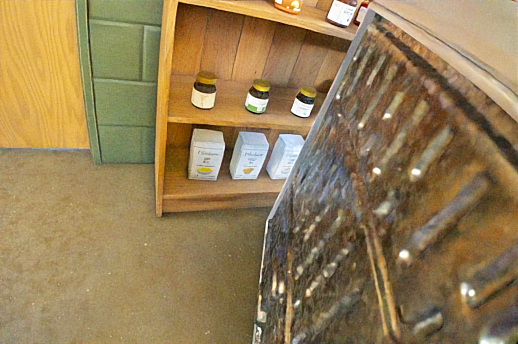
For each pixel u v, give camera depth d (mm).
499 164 193
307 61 1072
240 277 950
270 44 980
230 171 1155
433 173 269
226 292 897
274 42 979
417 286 245
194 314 817
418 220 273
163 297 829
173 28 594
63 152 1139
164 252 942
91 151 1120
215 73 1001
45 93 946
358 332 312
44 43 829
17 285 712
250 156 1057
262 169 1232
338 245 439
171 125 1105
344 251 422
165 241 974
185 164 1122
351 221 420
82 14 748
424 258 248
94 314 732
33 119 997
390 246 307
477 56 231
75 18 767
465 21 267
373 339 281
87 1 734
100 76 900
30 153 1081
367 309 311
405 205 301
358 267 361
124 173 1152
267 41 969
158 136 866
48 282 752
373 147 417
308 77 1126
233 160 1108
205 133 981
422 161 298
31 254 793
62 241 859
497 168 194
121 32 824
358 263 364
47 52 852
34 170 1026
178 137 1157
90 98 939
